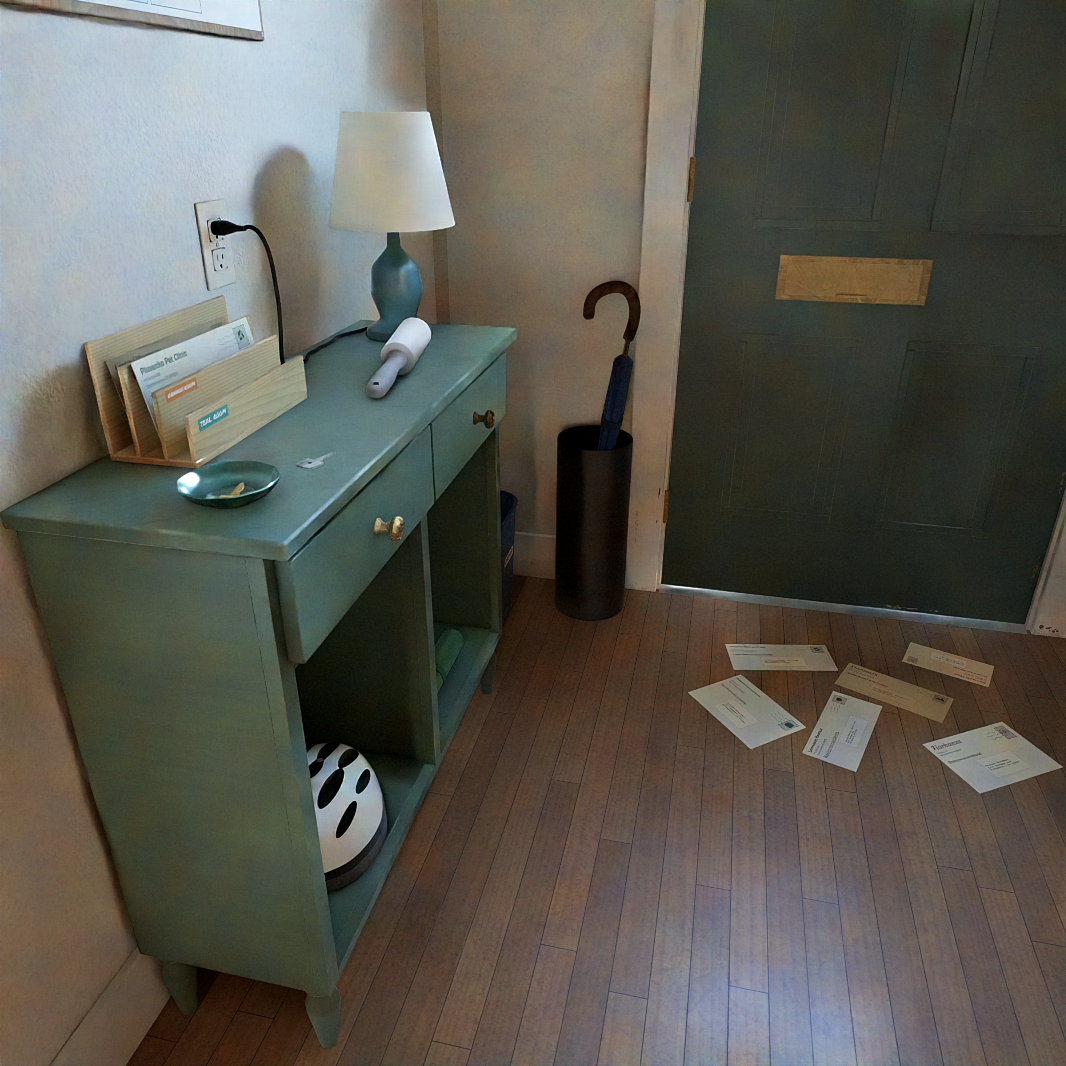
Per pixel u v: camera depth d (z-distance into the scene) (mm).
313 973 1075
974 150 1714
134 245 1026
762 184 1824
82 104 924
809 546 2158
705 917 1360
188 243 1127
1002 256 1786
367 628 1362
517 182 1937
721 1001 1232
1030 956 1297
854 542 2126
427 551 1292
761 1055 1161
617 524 2052
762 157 1802
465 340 1478
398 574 1303
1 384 856
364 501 988
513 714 1820
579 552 2071
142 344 988
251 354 1090
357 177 1326
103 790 1012
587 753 1709
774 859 1466
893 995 1240
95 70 937
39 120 870
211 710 914
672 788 1621
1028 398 1893
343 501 896
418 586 1298
